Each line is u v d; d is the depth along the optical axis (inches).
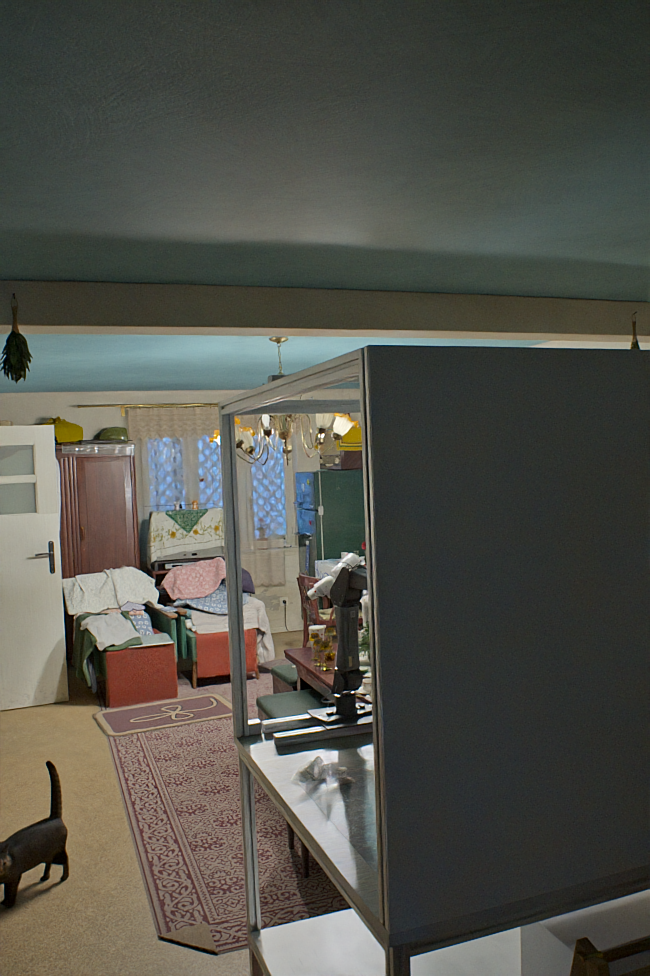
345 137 69.56
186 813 149.64
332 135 69.01
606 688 58.84
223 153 72.04
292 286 128.71
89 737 195.43
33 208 84.49
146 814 149.71
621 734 59.41
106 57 53.77
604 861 59.18
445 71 57.92
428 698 53.86
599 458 58.19
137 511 270.21
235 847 135.37
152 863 130.60
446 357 53.82
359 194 84.98
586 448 57.79
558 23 51.54
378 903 57.24
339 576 94.05
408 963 54.49
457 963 87.20
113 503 266.08
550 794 57.37
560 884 57.87
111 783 165.91
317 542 289.17
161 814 149.52
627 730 59.59
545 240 106.10
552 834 57.51
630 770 59.78
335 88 60.08
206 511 275.65
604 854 59.16
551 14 50.42
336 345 196.95
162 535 270.45
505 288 136.41
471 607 54.83
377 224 96.27
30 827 123.05
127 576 244.22
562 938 76.80
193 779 166.16
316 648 175.96
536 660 56.70
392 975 54.20
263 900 118.12
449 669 54.35
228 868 128.19
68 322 118.04
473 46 54.36
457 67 57.36
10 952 106.60
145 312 121.71
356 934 93.74
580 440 57.60
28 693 221.92
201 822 145.56
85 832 143.25
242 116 64.38
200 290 124.40
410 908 53.74
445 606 54.15
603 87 61.11
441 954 89.02
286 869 127.22
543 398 56.47
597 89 61.45
